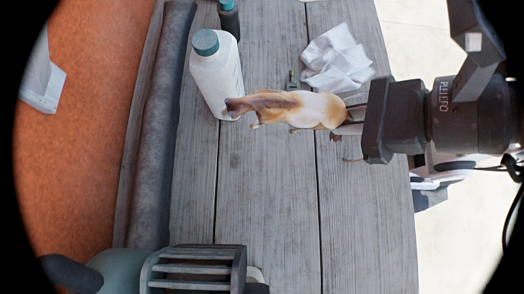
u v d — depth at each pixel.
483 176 1.373
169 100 0.452
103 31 0.416
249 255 0.452
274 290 0.435
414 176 1.007
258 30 0.596
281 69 0.565
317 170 0.502
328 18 0.614
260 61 0.570
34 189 0.270
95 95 0.409
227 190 0.485
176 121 0.464
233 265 0.257
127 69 0.516
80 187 0.371
